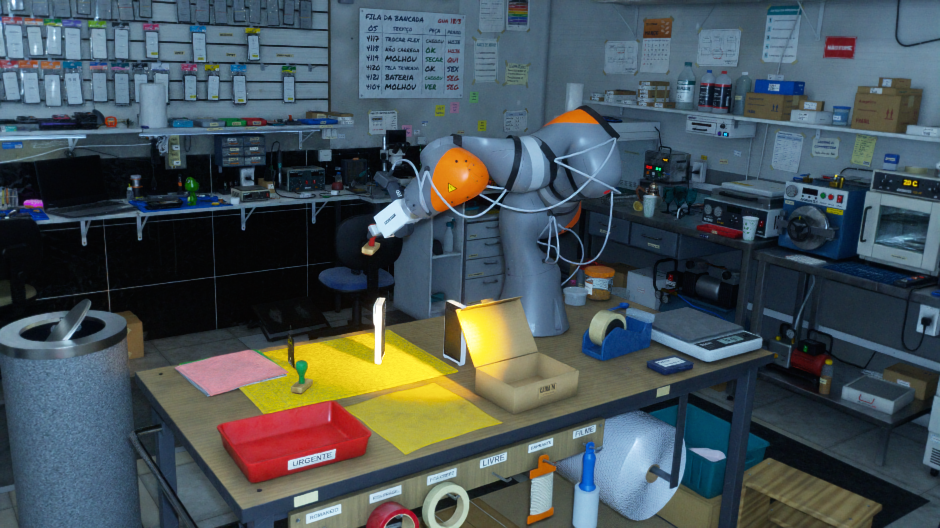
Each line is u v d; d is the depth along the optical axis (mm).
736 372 2320
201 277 4901
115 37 4318
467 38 5608
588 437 2045
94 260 4528
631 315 2365
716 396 4341
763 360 2386
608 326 2296
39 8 4076
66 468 2599
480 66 5719
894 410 3698
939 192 3538
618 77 5495
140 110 4302
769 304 4738
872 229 3771
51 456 2580
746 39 4665
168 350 4671
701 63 4934
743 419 2445
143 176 4578
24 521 2675
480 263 5378
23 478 2623
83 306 2671
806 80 4394
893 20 3988
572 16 5785
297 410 1810
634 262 5566
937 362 3994
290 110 4975
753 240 4117
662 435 2403
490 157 1972
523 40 5883
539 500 1957
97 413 2615
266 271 5133
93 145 4394
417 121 5527
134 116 4470
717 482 2804
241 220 4959
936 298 3346
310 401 1956
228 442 1649
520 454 1919
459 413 1931
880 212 3762
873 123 3889
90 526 2675
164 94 4275
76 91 4262
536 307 2464
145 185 4596
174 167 4664
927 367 4032
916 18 3900
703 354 2299
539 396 1978
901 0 3947
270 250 5116
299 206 5163
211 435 1779
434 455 1742
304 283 5304
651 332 2454
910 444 3883
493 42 5737
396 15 5253
